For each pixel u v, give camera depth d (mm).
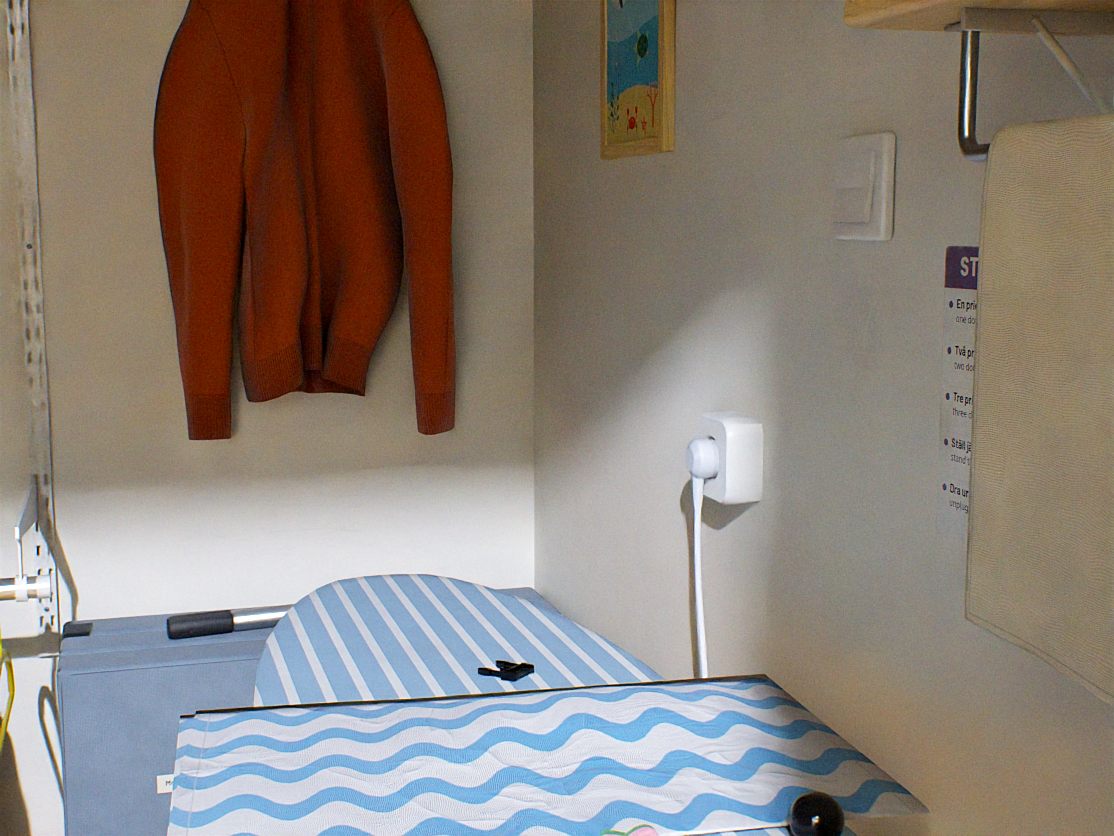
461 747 1069
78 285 1923
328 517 2057
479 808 977
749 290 1379
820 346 1244
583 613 1927
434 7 2009
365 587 1596
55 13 1873
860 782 1025
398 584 1610
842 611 1224
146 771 1766
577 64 1861
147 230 1938
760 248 1352
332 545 2064
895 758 1149
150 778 1768
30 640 1963
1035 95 943
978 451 797
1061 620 722
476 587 1596
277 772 1043
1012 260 760
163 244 1942
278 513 2036
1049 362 732
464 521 2115
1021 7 758
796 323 1286
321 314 1966
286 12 1866
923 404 1088
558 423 2005
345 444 2050
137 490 1978
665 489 1615
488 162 2057
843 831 955
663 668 1644
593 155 1813
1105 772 902
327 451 2044
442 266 1917
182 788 1015
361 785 1017
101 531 1971
